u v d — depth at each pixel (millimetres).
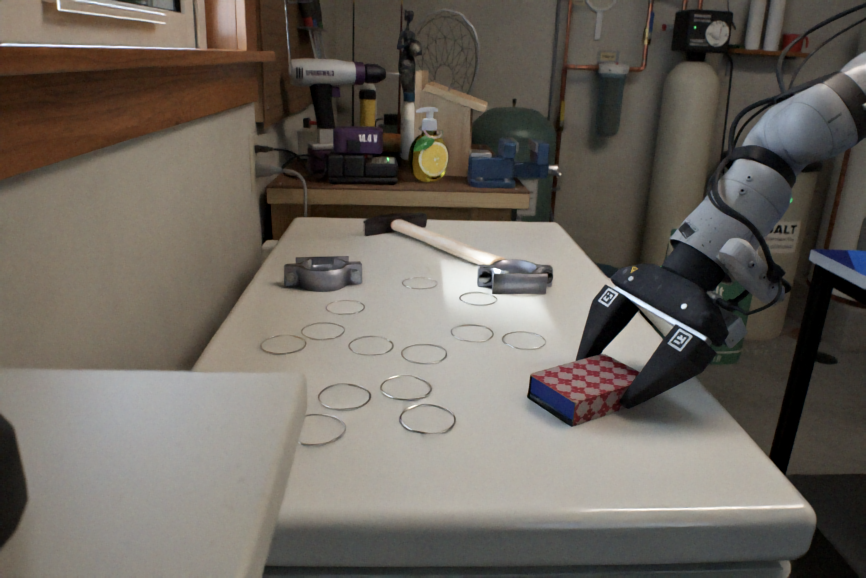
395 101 2961
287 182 1419
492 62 2919
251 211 1331
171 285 872
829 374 2646
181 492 196
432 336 785
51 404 241
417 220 1267
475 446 565
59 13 680
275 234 1421
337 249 1121
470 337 786
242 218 1257
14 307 510
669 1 2858
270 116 1383
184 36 1081
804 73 2982
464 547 483
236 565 168
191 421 234
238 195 1223
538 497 501
